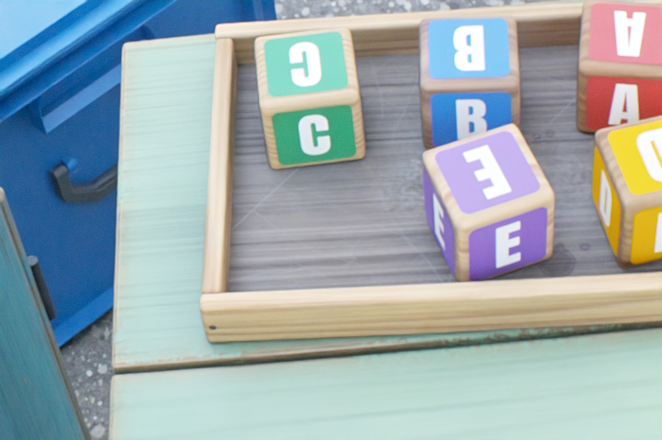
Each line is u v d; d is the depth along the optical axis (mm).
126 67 764
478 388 622
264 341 655
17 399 831
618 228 621
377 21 719
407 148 694
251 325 646
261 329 647
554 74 704
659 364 611
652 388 606
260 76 682
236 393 642
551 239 635
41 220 1392
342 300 631
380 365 637
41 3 1306
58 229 1413
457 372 628
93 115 1360
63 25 1280
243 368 649
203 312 643
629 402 604
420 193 678
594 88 658
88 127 1364
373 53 730
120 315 677
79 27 1281
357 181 689
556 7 704
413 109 707
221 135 695
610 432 598
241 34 730
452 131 678
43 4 1305
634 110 661
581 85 659
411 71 721
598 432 599
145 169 723
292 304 635
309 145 687
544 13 703
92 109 1355
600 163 629
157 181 718
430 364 633
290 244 675
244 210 691
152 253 694
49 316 936
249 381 645
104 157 1398
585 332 633
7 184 1342
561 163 673
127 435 640
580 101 667
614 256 639
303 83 674
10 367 822
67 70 1292
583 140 679
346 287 656
